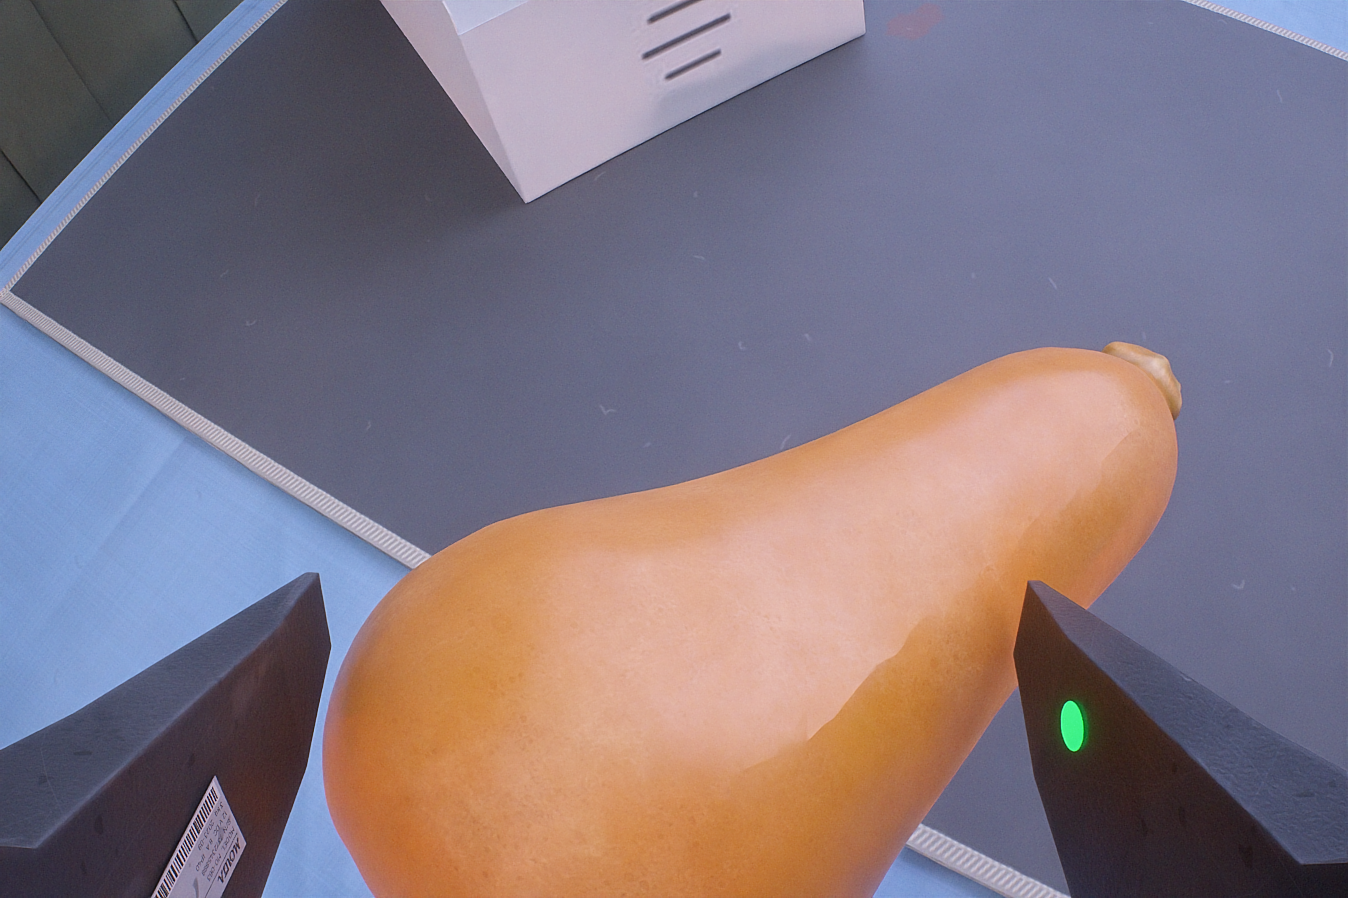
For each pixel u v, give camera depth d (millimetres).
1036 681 118
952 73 329
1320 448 244
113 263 362
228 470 309
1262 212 282
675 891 103
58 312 356
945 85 327
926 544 124
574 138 322
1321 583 228
